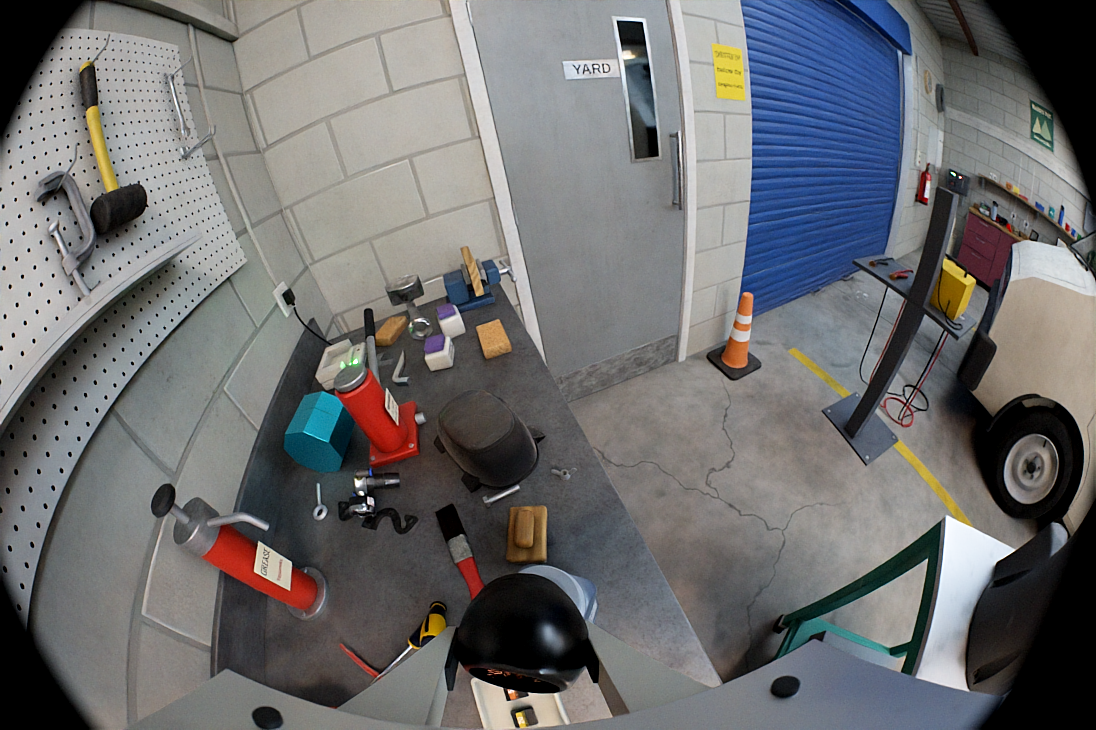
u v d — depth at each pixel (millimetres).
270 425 578
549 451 533
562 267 1348
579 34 822
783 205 1645
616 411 1717
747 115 1132
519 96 920
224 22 360
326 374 752
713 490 1259
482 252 1212
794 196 1632
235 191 588
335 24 586
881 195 1894
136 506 205
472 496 491
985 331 630
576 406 1799
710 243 1496
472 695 264
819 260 2037
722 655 751
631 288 1511
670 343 1804
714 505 1206
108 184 167
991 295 770
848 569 789
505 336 760
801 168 1523
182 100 314
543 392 641
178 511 211
